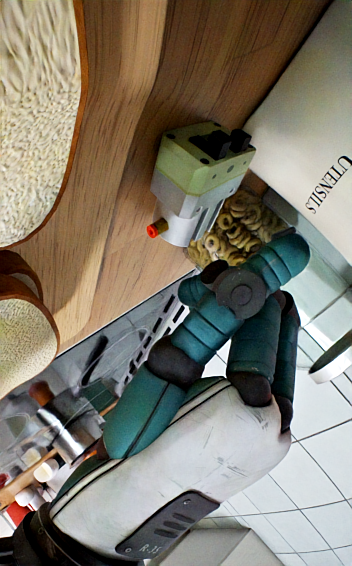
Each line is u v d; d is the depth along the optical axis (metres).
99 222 0.198
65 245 0.193
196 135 0.196
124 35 0.100
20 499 1.053
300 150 0.212
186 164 0.191
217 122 0.212
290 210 0.396
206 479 0.132
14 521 1.157
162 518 0.136
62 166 0.108
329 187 0.215
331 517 0.656
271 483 0.757
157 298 0.479
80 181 0.159
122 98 0.121
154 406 0.129
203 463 0.126
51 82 0.071
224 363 0.650
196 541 1.201
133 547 0.139
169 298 0.522
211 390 0.126
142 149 0.196
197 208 0.221
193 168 0.190
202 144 0.190
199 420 0.124
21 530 0.150
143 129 0.179
